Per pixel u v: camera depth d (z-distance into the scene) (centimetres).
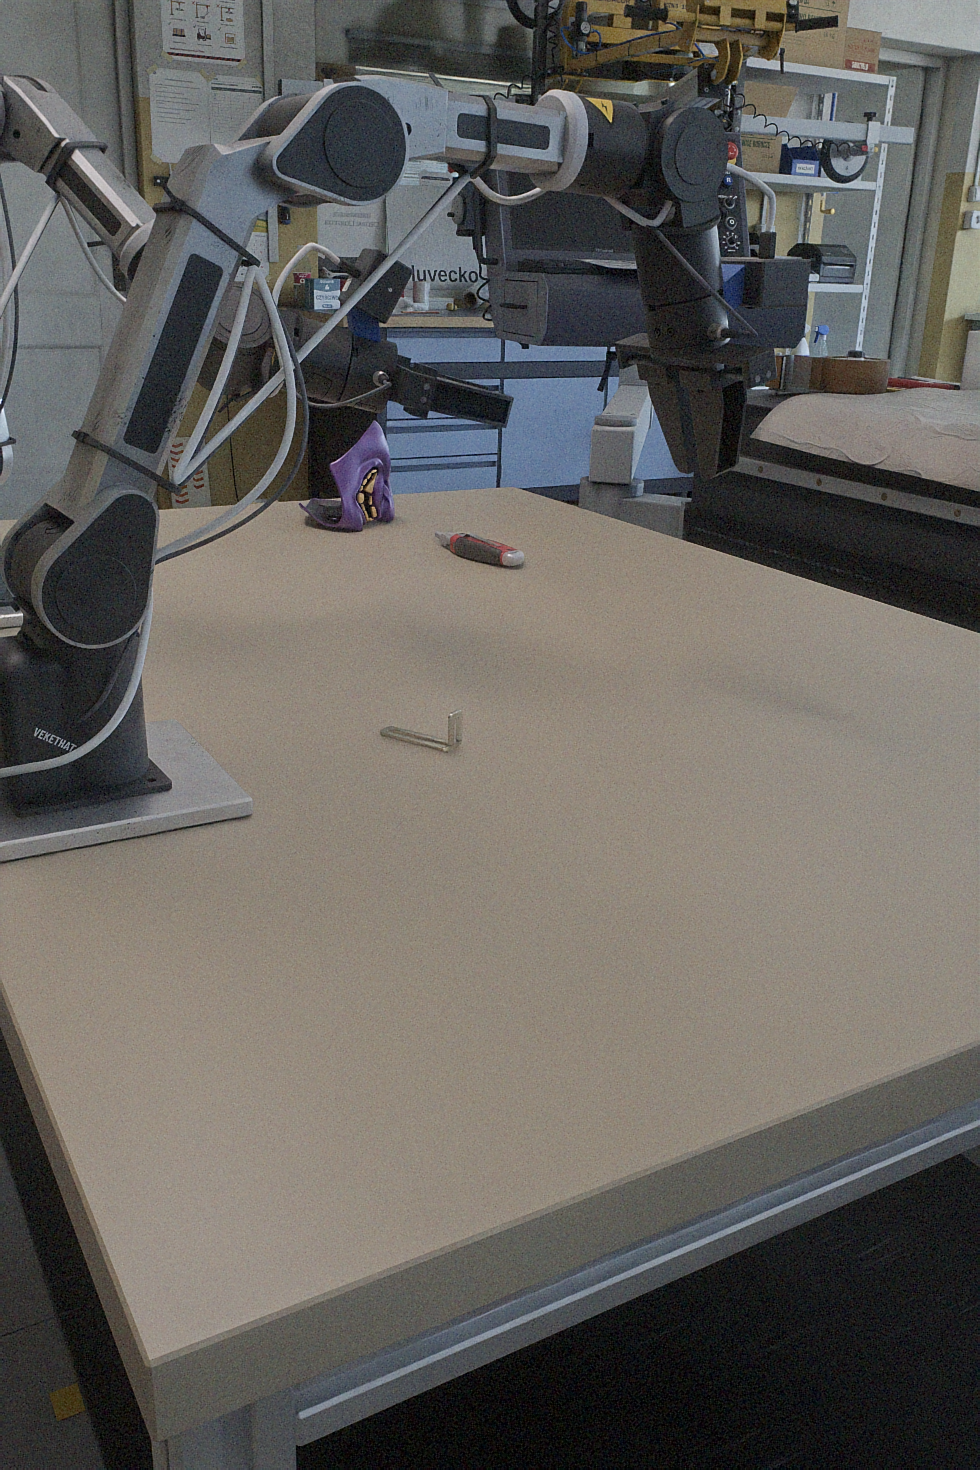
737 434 92.6
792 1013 56.8
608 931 63.2
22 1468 113.8
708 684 101.2
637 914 65.0
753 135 516.8
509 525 159.5
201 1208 44.1
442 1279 43.0
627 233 291.3
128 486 69.4
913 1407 95.2
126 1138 47.4
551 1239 45.1
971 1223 113.9
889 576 167.7
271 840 71.8
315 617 116.2
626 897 66.7
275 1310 39.9
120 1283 40.8
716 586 132.4
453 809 76.7
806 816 77.3
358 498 151.9
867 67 537.4
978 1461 91.1
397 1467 89.2
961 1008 57.6
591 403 483.7
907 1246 111.0
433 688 98.1
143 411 69.4
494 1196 45.1
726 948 62.0
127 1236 42.7
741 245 300.5
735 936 63.2
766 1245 110.6
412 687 98.2
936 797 80.8
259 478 498.1
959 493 158.5
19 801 71.9
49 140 94.9
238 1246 42.4
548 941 62.1
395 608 120.1
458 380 107.7
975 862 72.0
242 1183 45.3
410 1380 45.3
